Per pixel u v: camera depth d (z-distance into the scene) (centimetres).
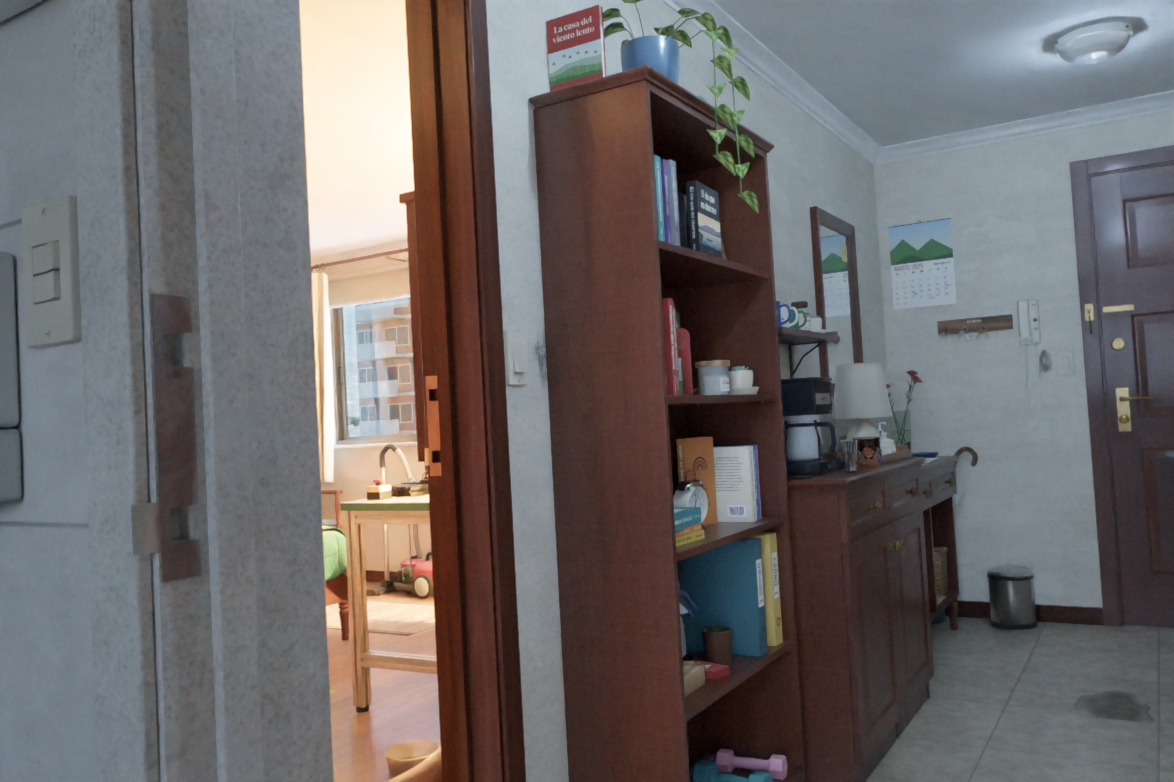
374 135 409.7
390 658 347.5
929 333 465.9
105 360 68.8
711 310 266.4
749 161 260.6
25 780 76.8
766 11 304.1
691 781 241.2
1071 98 411.2
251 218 76.7
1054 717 307.9
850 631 255.9
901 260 472.4
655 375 196.9
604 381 203.4
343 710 358.7
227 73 74.2
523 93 210.7
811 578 261.5
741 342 261.6
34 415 76.3
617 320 201.8
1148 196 417.6
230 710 70.6
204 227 71.5
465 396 193.0
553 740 204.0
